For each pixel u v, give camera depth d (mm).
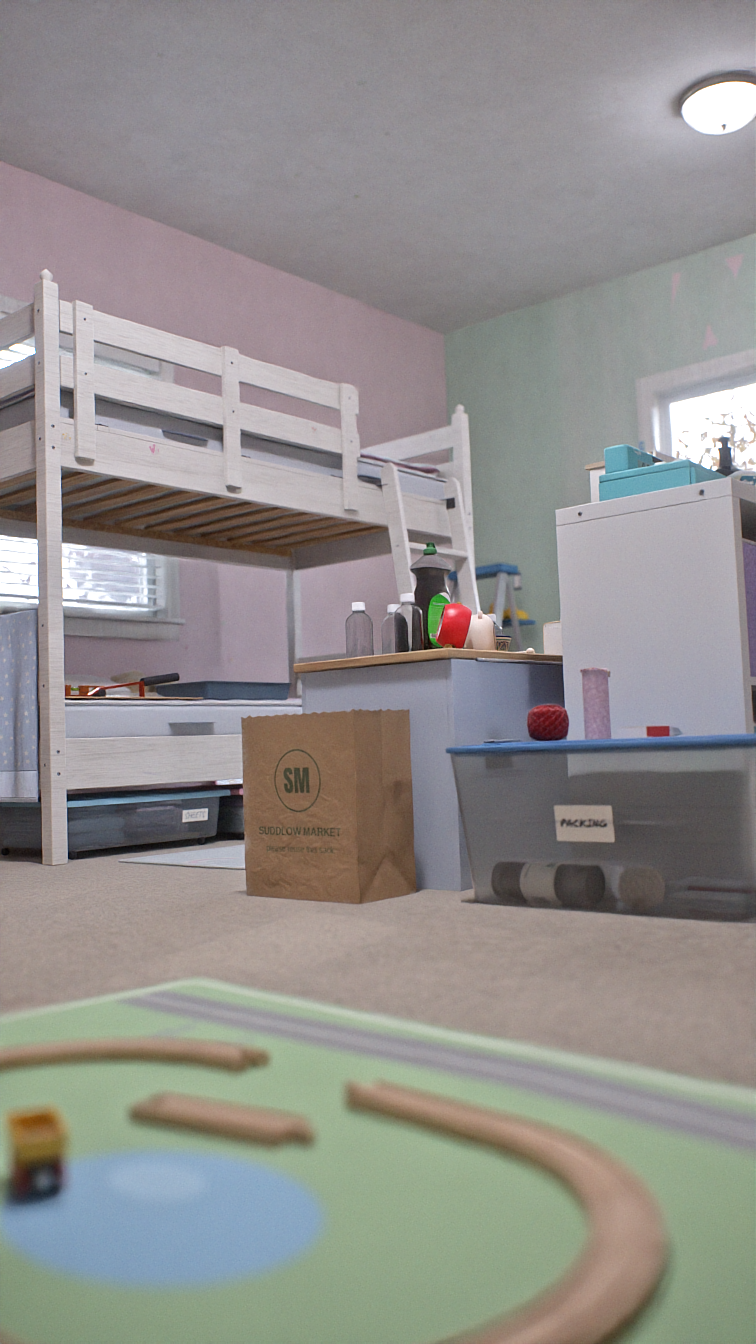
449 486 4506
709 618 2186
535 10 3911
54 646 3130
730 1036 1094
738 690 2144
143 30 3939
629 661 2296
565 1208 693
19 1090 982
